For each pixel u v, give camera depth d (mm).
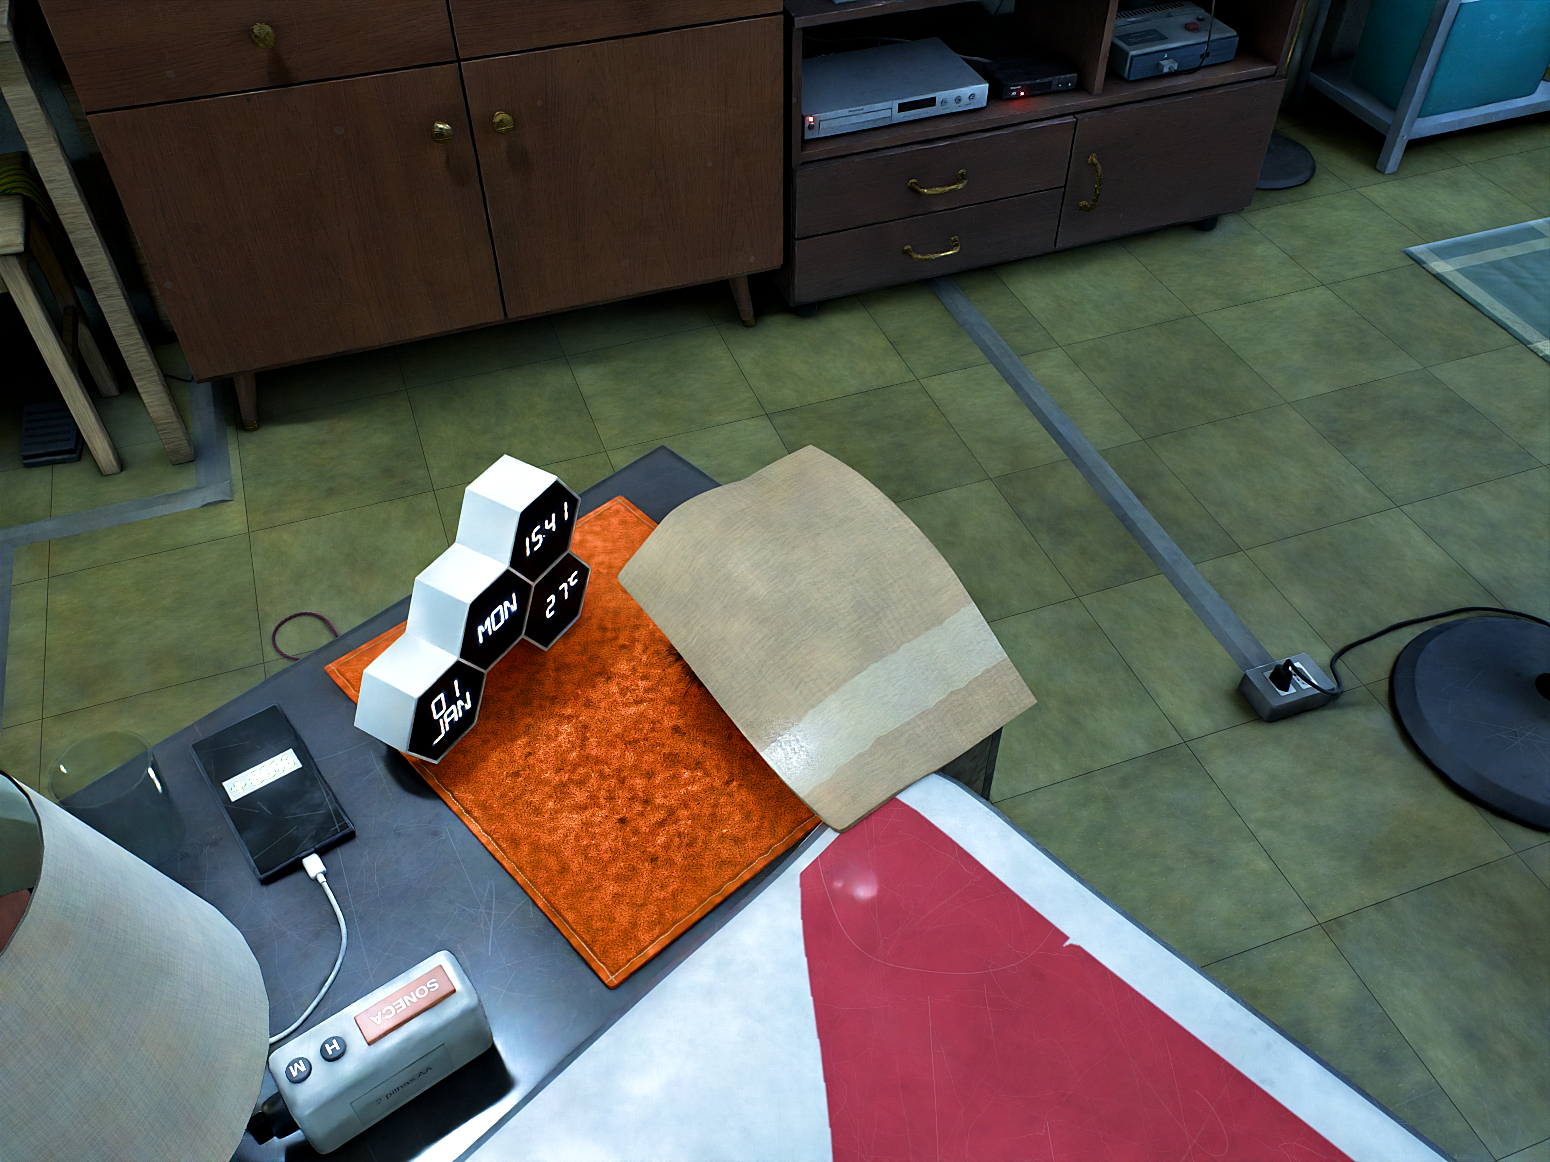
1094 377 2394
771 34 2067
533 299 2242
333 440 2268
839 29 2611
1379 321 2517
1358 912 1614
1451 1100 1451
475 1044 849
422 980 825
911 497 2161
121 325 2022
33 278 2394
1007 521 2119
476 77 1951
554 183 2109
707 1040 749
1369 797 1735
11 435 2277
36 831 671
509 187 2087
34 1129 535
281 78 1857
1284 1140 717
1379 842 1686
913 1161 714
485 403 2342
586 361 2433
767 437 2273
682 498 1262
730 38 2048
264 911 945
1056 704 1847
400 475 2202
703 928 934
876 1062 749
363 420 2308
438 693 998
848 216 2354
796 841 984
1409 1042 1497
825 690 914
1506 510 2134
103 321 2493
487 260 2161
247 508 2144
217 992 637
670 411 2325
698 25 2022
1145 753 1786
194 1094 606
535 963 915
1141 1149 721
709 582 964
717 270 2333
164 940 609
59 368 2045
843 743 896
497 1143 719
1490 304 2549
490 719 1064
